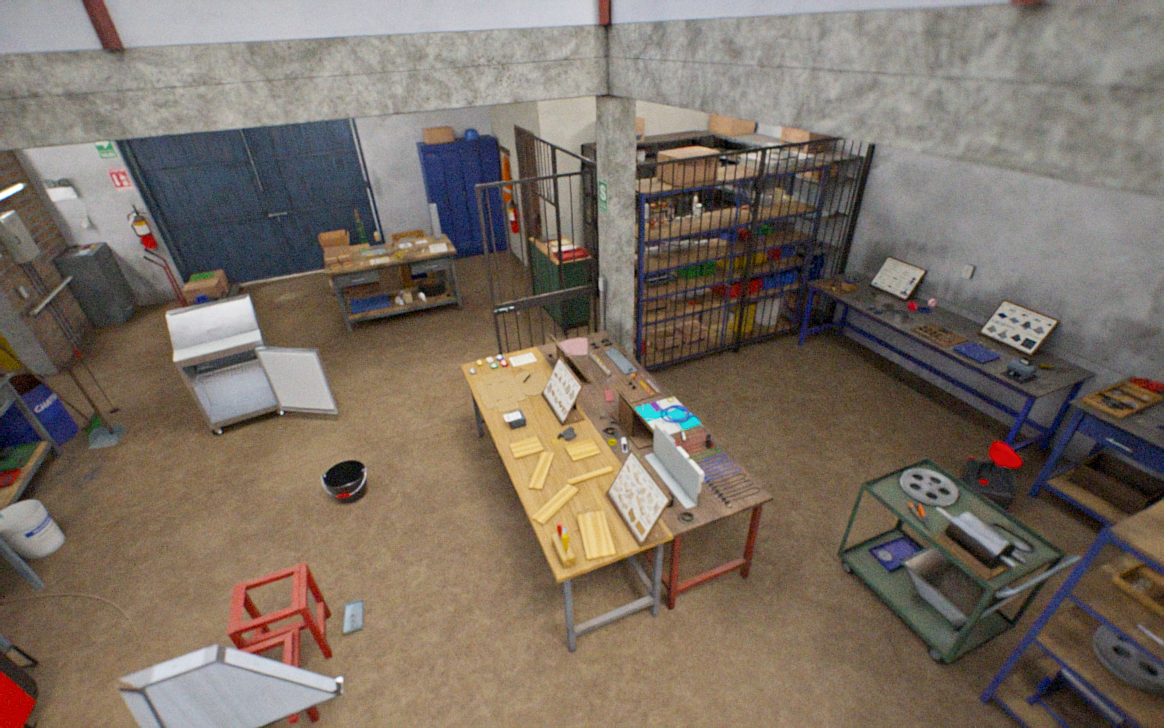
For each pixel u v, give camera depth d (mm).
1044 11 1567
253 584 3197
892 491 3270
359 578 3816
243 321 5157
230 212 7970
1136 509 3714
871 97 2132
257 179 7875
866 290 5602
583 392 4261
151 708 2326
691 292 5896
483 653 3319
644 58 3546
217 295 7622
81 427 5293
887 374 5678
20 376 5236
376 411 5503
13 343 6079
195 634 3507
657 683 3126
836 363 5897
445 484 4573
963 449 4669
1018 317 4528
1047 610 2512
